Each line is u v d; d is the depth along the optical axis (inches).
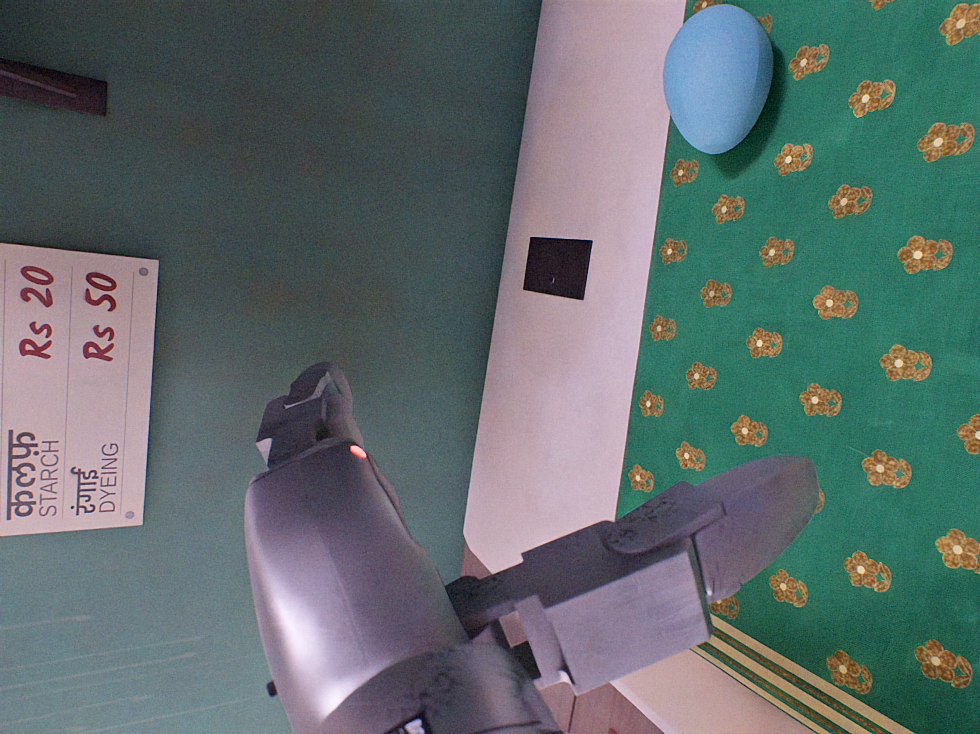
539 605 5.83
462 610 5.90
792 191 14.55
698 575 5.87
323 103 22.04
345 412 8.49
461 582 6.46
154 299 20.63
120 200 19.75
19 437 19.64
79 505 20.86
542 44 22.91
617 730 20.24
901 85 12.70
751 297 15.33
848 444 13.33
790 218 14.53
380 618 5.20
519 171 23.88
